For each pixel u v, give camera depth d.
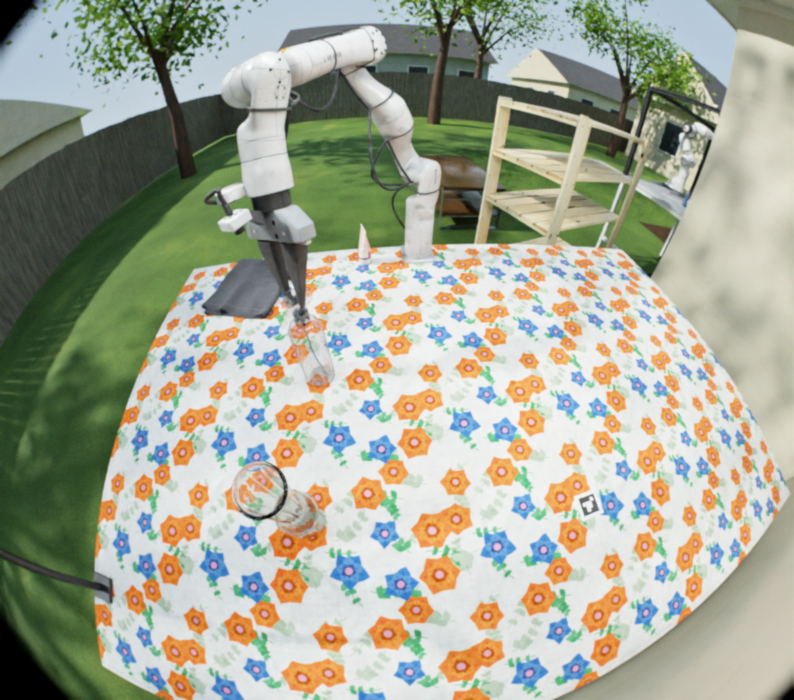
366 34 0.388
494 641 0.310
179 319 0.753
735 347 1.069
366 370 0.684
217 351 0.684
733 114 0.732
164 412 0.541
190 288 0.858
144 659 0.146
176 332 0.716
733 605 0.241
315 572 0.381
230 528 0.405
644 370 0.727
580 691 0.271
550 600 0.356
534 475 0.528
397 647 0.302
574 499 0.490
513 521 0.465
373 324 0.788
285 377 0.652
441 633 0.323
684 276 1.397
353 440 0.563
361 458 0.539
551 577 0.387
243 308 0.794
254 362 0.673
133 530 0.337
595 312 0.889
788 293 0.712
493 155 1.565
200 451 0.497
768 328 0.851
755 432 0.555
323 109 0.437
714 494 0.451
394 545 0.430
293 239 0.384
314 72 0.342
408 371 0.690
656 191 1.921
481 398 0.650
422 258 0.997
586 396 0.663
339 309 0.821
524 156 1.464
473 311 0.848
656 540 0.407
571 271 1.048
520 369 0.712
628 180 1.537
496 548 0.430
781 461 0.691
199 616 0.269
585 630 0.305
